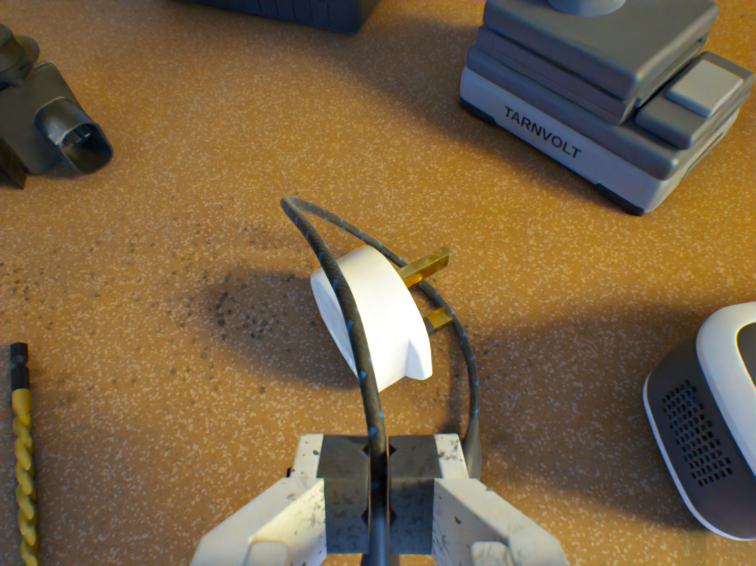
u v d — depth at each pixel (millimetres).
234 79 310
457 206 254
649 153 222
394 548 102
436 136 279
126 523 187
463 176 264
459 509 91
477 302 227
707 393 154
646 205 239
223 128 289
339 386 210
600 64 215
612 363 211
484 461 193
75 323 229
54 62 326
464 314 225
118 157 281
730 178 257
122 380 215
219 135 286
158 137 287
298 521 92
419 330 177
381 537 110
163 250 248
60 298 236
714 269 231
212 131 288
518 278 233
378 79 305
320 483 97
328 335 222
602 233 243
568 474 190
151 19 345
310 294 232
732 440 146
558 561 76
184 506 189
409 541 102
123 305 233
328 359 216
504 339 218
